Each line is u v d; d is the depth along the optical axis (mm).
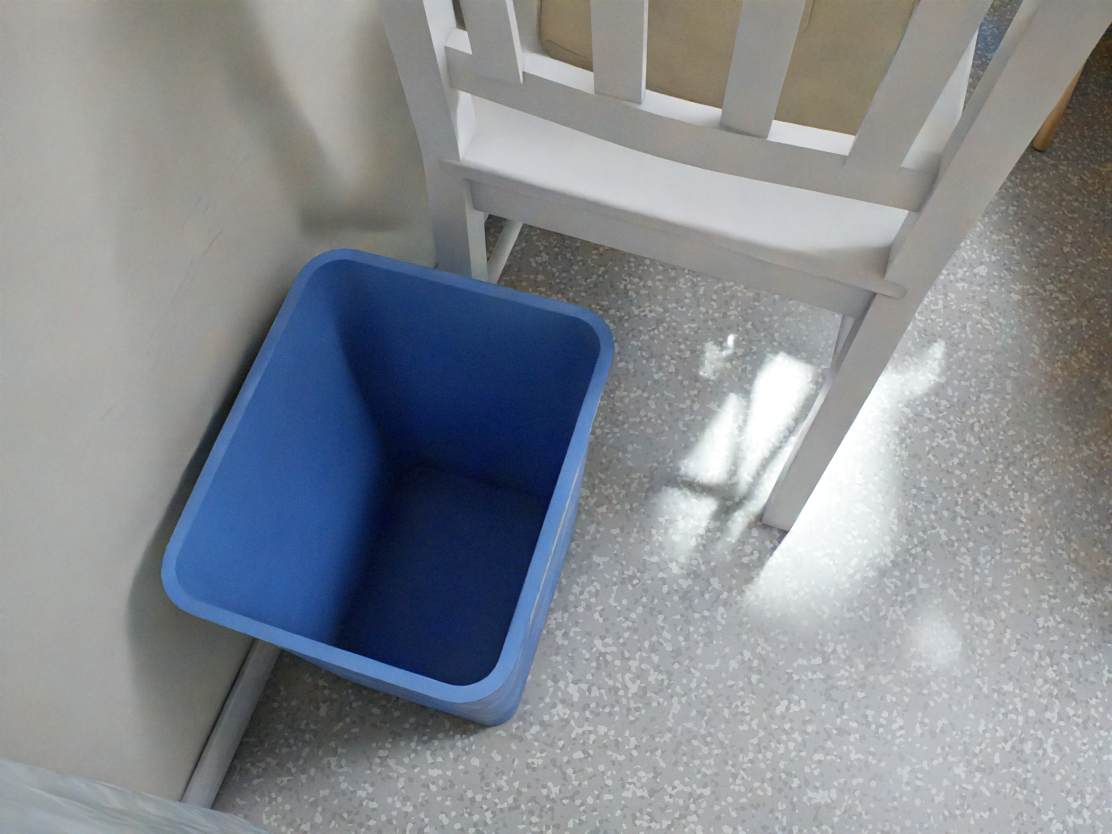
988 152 520
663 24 655
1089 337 1190
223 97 607
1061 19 416
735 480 1099
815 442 897
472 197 777
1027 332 1192
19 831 182
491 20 559
